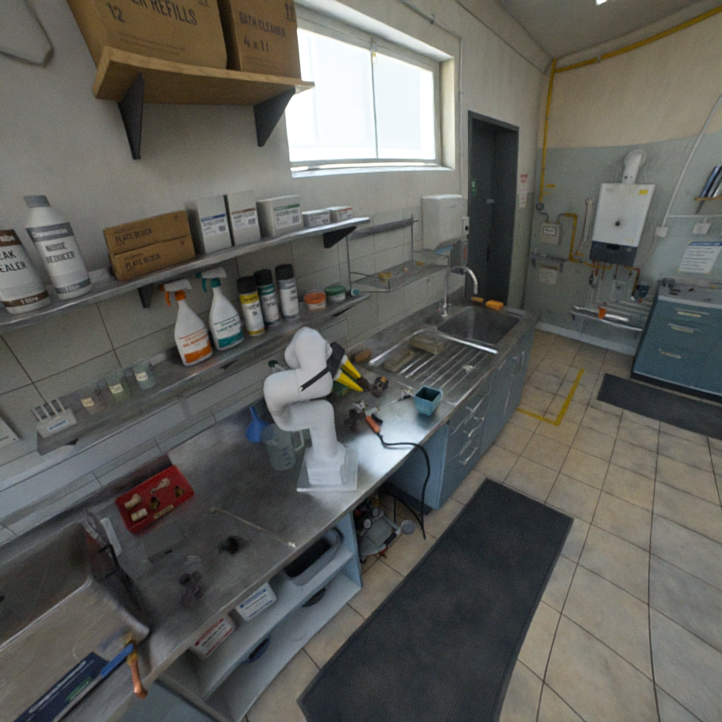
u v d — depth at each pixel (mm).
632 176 2446
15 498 791
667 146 2375
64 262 655
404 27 1368
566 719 1043
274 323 1231
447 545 1703
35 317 603
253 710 1100
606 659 1160
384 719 1059
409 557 1668
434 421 1345
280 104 943
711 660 1166
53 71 661
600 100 2553
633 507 1712
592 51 2445
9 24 605
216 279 1010
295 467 1179
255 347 1107
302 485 1088
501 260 3245
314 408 1002
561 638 1223
